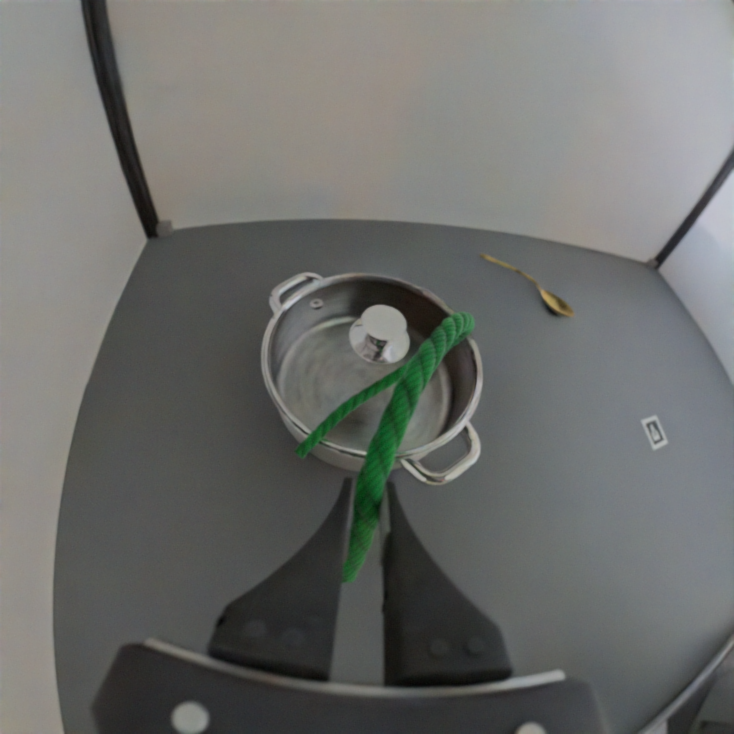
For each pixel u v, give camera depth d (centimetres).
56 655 17.9
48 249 28.3
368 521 11.7
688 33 20.4
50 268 29.2
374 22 31.9
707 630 22.1
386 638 6.5
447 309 40.1
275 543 31.1
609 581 29.5
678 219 65.0
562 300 57.1
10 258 21.9
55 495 27.9
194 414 38.2
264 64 36.1
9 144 17.5
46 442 28.0
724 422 47.0
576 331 54.9
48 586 21.9
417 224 67.6
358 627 26.9
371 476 11.3
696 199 57.3
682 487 37.5
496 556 32.0
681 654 21.0
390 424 11.7
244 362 43.3
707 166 46.8
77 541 26.6
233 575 28.5
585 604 28.0
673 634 23.3
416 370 12.5
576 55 33.3
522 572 30.8
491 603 28.8
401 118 47.2
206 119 42.1
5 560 17.1
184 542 29.6
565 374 48.4
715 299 60.3
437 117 47.1
